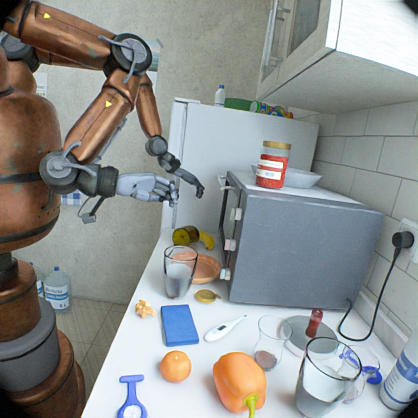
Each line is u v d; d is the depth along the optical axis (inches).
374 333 21.33
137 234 65.94
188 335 18.26
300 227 21.20
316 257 22.02
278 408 13.70
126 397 13.17
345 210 20.93
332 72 18.53
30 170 19.81
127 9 51.53
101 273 68.73
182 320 19.77
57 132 23.20
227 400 12.61
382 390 14.38
